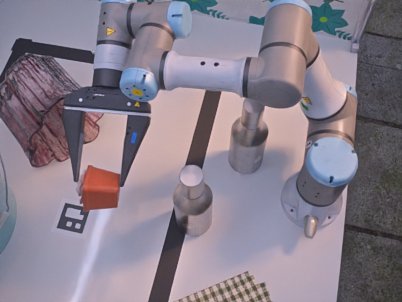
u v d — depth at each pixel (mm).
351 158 816
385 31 2174
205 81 711
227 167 1041
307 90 810
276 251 954
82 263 953
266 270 937
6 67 1181
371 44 2140
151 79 719
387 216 1769
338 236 964
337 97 838
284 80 659
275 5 733
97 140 1079
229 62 704
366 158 1881
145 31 752
